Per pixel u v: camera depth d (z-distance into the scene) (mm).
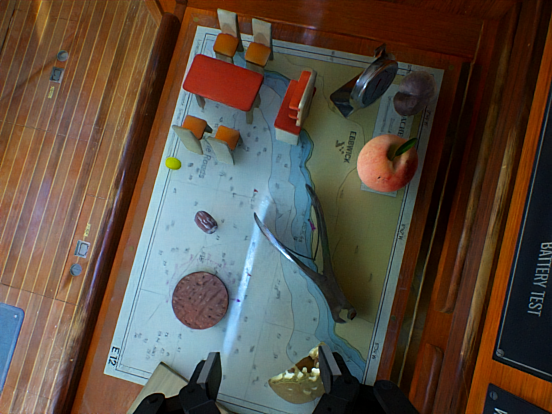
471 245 239
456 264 370
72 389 412
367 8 431
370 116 419
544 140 204
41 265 1329
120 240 432
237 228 421
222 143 361
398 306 398
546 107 209
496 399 190
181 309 408
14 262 1339
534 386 172
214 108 436
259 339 408
